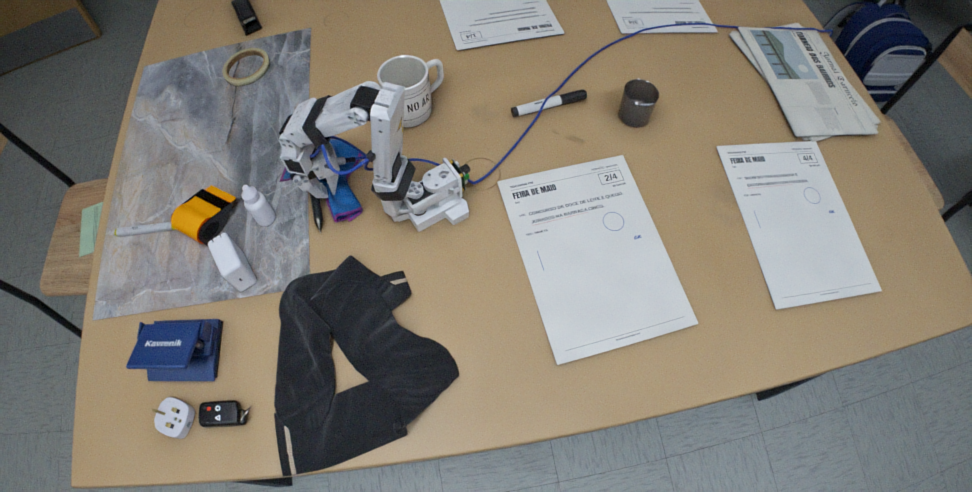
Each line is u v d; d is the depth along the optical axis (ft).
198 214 2.492
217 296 2.453
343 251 2.545
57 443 4.475
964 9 7.310
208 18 3.416
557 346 2.299
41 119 6.492
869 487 4.093
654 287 2.412
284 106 2.974
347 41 3.206
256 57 3.182
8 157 6.209
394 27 3.247
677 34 3.180
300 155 2.209
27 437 4.491
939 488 4.004
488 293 2.430
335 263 2.518
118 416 2.194
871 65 5.357
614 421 2.156
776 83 2.951
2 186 5.978
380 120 1.865
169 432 2.100
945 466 4.091
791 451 4.312
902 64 5.287
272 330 2.376
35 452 4.424
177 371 2.257
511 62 3.071
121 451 2.121
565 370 2.262
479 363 2.288
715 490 4.213
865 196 2.614
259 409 2.213
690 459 4.349
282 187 2.718
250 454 2.126
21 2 6.121
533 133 2.826
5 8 6.086
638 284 2.423
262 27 3.322
